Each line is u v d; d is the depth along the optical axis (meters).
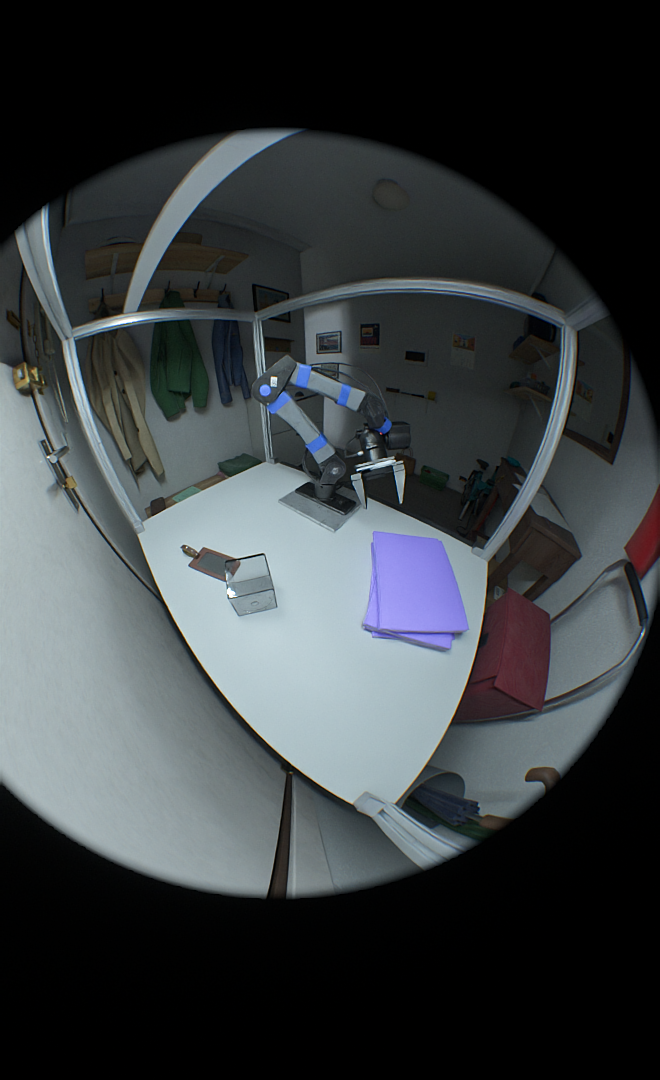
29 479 0.179
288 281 0.915
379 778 0.090
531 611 0.224
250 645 0.285
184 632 0.300
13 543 0.109
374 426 0.401
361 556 0.419
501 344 0.687
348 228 0.407
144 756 0.088
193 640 0.289
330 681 0.229
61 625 0.139
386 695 0.195
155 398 0.839
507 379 0.839
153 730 0.145
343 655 0.259
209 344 0.916
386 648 0.256
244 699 0.213
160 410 0.940
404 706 0.173
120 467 0.915
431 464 1.972
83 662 0.136
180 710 0.252
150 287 0.487
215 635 0.299
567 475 0.284
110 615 0.289
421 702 0.169
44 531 0.193
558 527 0.262
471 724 0.242
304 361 1.461
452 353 1.141
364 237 0.472
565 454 0.295
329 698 0.208
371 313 1.457
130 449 0.804
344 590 0.357
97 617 0.239
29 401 0.184
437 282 0.139
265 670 0.250
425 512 1.581
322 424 1.667
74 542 0.291
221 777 0.135
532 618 0.209
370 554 0.421
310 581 0.381
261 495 0.645
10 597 0.075
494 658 0.204
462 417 1.430
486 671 0.201
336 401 0.397
